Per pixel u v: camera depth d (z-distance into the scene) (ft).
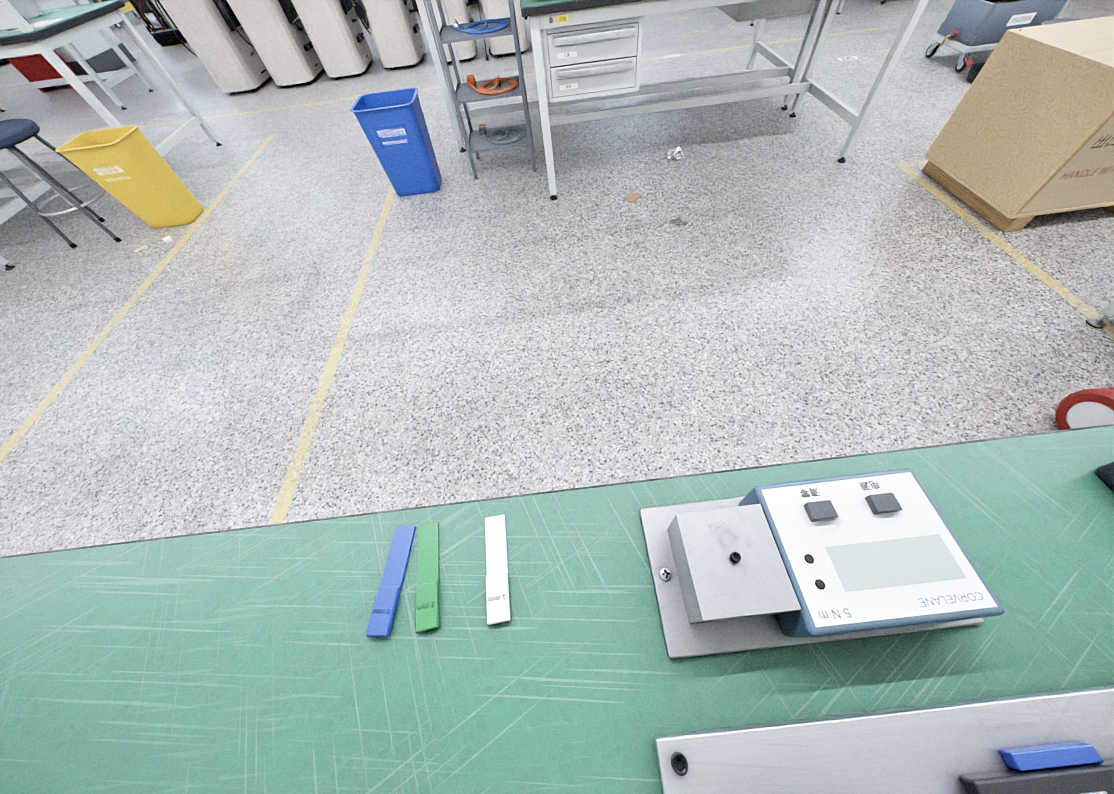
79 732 0.885
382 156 6.814
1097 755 0.689
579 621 0.932
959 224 5.628
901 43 5.500
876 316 4.745
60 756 0.863
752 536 0.858
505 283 5.694
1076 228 5.372
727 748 0.754
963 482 1.046
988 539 0.962
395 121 6.375
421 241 6.516
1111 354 4.166
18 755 0.870
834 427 3.937
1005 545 0.951
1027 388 4.013
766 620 0.886
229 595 1.032
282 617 0.990
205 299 6.068
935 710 0.761
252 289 6.119
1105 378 4.007
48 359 5.543
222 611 1.010
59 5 13.670
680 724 0.809
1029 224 5.502
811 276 5.249
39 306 6.327
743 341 4.687
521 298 5.472
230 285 6.231
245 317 5.729
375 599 0.980
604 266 5.735
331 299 5.810
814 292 5.069
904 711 0.766
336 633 0.959
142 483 4.221
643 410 4.238
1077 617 0.858
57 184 7.151
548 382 4.568
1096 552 0.927
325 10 10.793
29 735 0.890
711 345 4.692
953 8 8.529
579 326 5.060
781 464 1.126
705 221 6.184
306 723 0.861
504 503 1.117
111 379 5.200
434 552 1.047
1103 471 1.012
